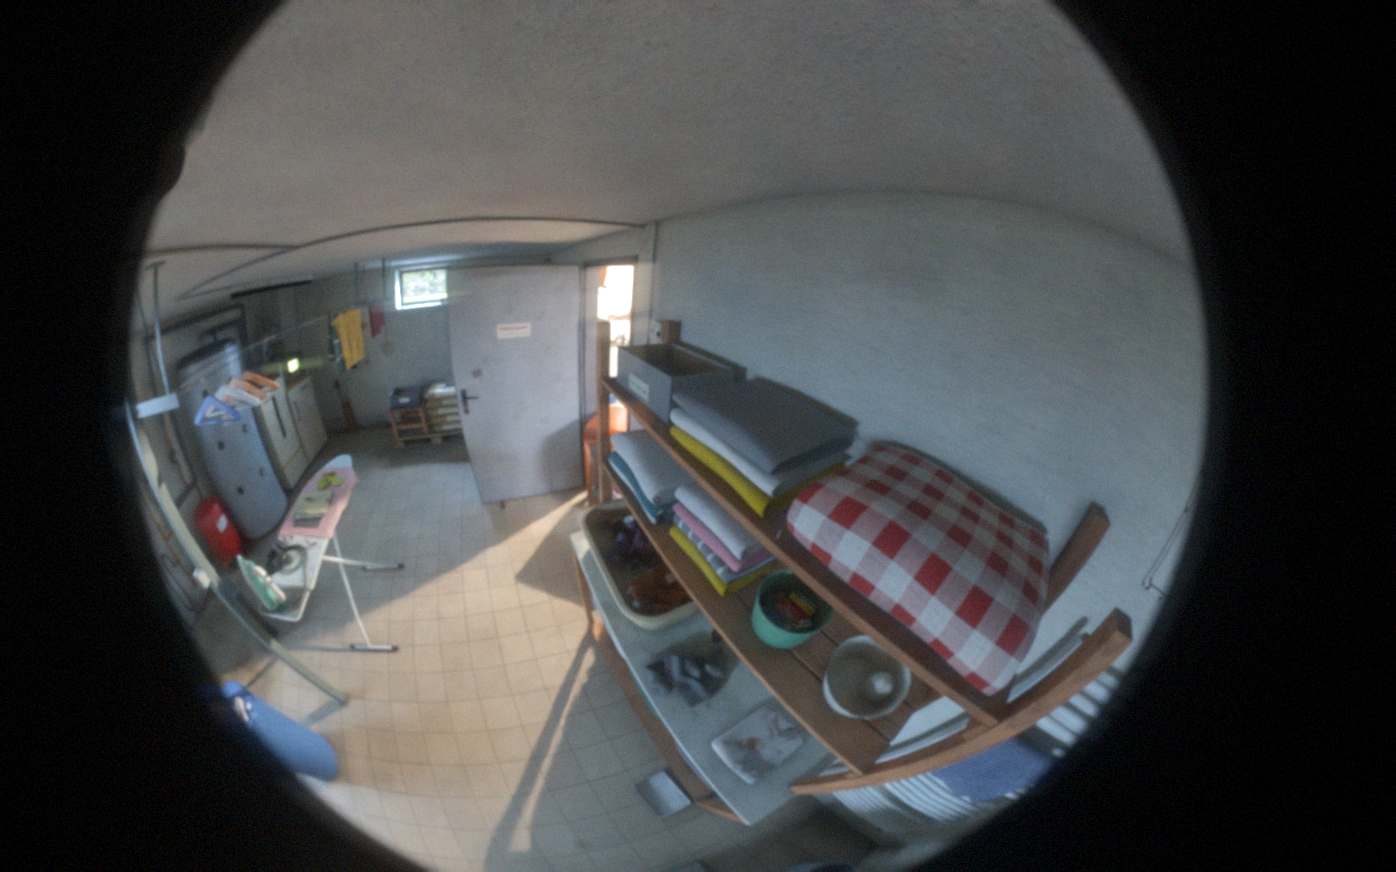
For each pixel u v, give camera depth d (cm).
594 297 233.4
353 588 110.9
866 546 28.0
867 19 8.1
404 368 323.7
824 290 60.0
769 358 77.0
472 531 204.4
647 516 87.9
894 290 46.0
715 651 75.1
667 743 79.7
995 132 11.8
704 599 61.2
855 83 16.8
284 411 157.6
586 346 243.6
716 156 45.3
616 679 114.0
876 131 24.2
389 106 16.1
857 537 29.4
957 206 31.1
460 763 43.6
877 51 11.2
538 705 93.5
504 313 202.1
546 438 250.0
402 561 153.4
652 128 36.0
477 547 190.7
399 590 130.1
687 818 39.1
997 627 11.5
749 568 61.6
